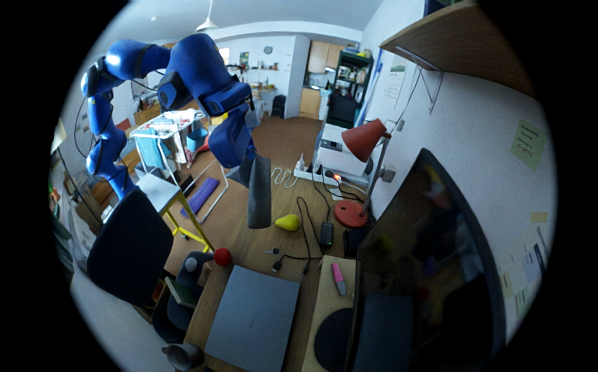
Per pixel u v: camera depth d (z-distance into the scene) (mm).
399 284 161
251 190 390
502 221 108
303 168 874
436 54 188
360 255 338
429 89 368
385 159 755
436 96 330
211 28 1103
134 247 310
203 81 191
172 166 1582
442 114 315
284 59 3051
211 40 157
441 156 328
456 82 223
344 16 1402
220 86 212
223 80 210
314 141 2971
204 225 1323
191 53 143
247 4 1084
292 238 591
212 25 967
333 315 320
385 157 759
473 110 185
